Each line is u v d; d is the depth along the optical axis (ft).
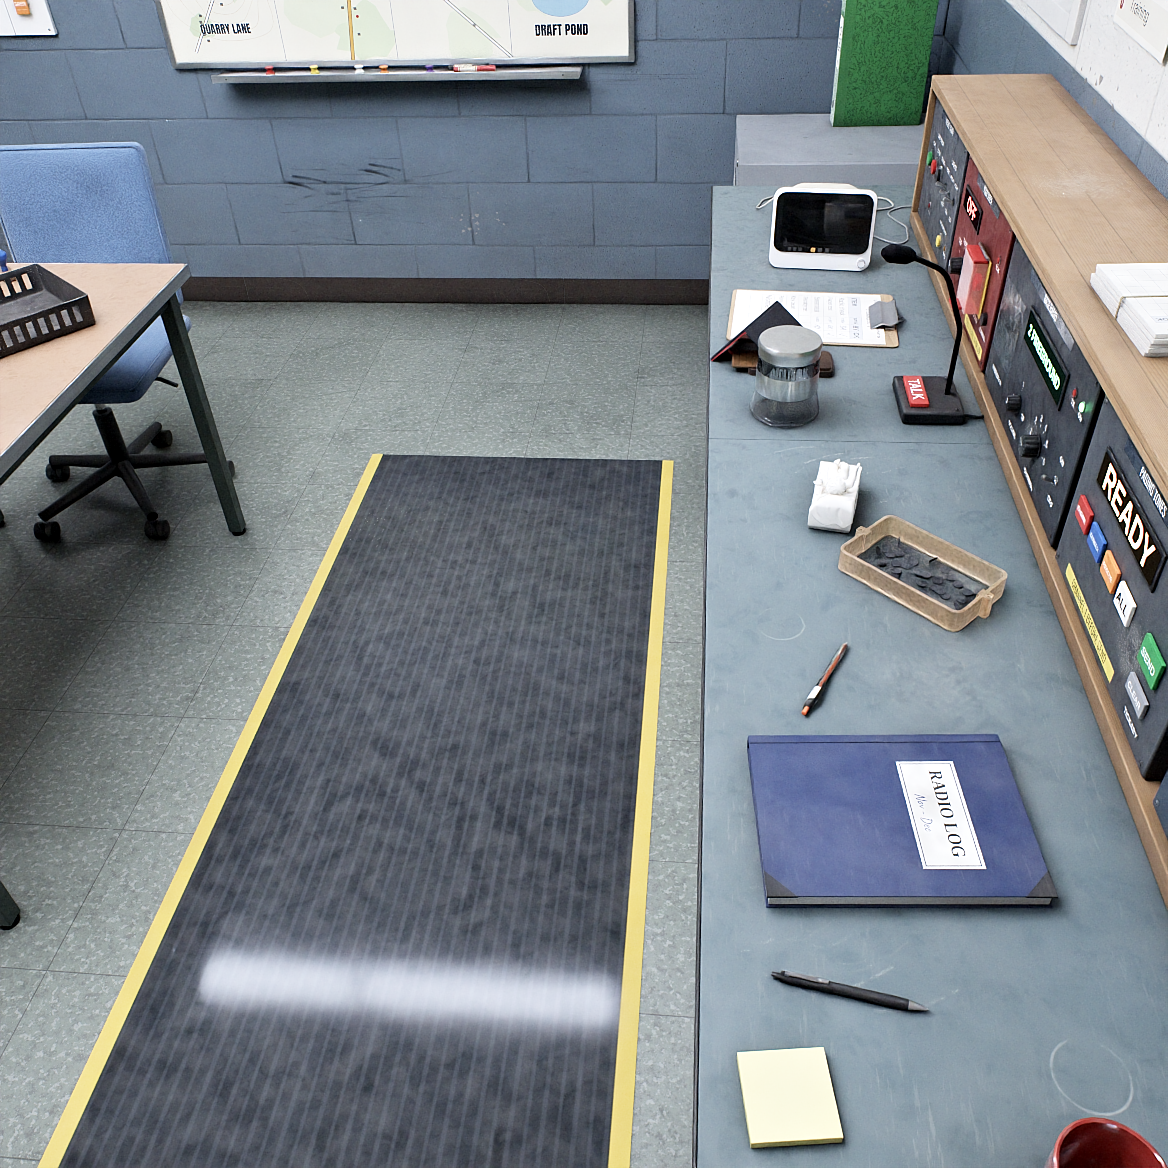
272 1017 5.802
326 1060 5.603
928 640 4.352
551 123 11.458
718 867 3.532
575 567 8.791
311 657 8.051
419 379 11.438
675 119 11.310
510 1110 5.366
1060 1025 3.069
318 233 12.515
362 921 6.249
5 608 8.649
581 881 6.410
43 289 7.581
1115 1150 2.607
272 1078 5.538
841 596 4.588
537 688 7.705
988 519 4.982
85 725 7.586
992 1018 3.093
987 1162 2.788
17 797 7.088
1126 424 3.781
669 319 12.358
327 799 6.973
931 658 4.269
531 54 10.982
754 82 11.000
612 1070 5.507
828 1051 3.034
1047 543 4.682
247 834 6.774
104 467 9.560
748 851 3.577
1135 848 3.531
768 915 3.384
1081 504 4.235
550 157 11.691
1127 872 3.460
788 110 11.143
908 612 4.491
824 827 3.563
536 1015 5.756
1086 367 4.278
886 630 4.408
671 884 6.377
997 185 5.558
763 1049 3.045
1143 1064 2.973
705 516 5.085
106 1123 5.388
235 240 12.670
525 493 9.662
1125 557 3.831
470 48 11.001
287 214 12.401
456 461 10.125
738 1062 2.992
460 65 11.027
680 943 6.068
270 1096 5.465
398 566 8.887
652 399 10.922
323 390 11.323
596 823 6.743
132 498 9.839
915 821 3.568
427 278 12.735
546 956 6.029
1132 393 3.849
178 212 12.514
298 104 11.585
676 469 9.890
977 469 5.310
